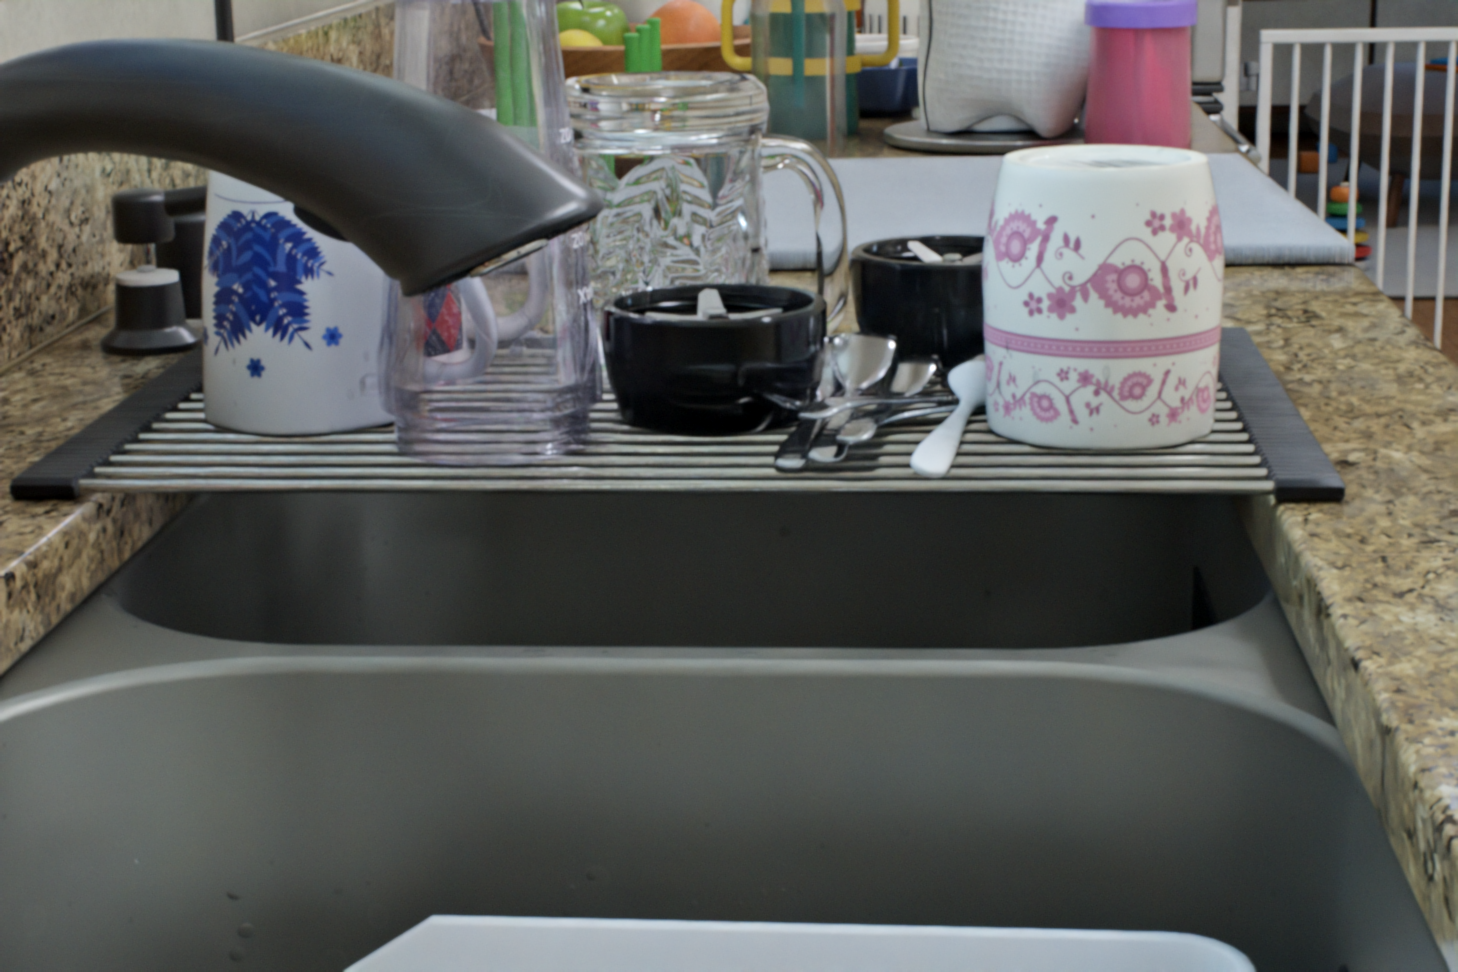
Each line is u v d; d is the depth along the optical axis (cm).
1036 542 122.0
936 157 173.6
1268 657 82.4
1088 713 81.8
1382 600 76.7
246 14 162.1
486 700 83.4
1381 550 82.0
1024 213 92.2
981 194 158.5
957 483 88.9
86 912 82.7
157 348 116.4
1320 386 106.0
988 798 82.8
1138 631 119.1
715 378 95.1
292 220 96.0
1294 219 143.7
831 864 83.6
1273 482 88.2
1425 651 72.0
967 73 181.4
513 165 71.7
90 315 125.6
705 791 83.5
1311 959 76.4
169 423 100.0
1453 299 636.9
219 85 73.8
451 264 70.7
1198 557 111.7
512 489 90.1
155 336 116.8
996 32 179.7
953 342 107.0
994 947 77.1
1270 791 78.0
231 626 108.4
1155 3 171.6
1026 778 82.6
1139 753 81.3
